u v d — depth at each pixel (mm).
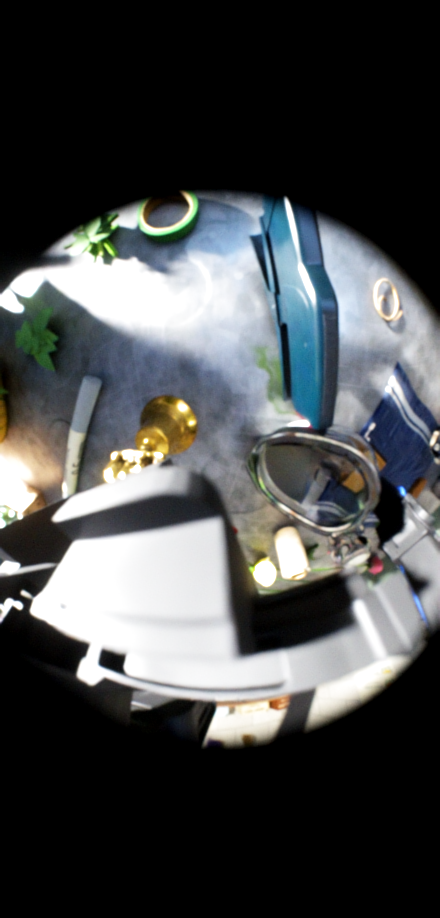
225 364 151
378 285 77
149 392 168
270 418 180
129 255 83
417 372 117
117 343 136
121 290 104
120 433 196
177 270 97
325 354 75
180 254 87
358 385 146
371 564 376
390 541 143
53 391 160
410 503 153
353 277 81
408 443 174
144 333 132
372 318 100
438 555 74
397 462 196
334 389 89
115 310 116
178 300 115
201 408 177
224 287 108
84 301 104
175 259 90
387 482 195
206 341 138
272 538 305
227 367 152
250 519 274
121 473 92
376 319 100
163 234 68
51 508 60
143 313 121
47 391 158
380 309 92
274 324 125
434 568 73
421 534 102
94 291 100
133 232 67
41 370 141
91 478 242
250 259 89
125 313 119
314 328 69
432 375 111
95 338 130
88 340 130
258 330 130
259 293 109
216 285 107
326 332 67
